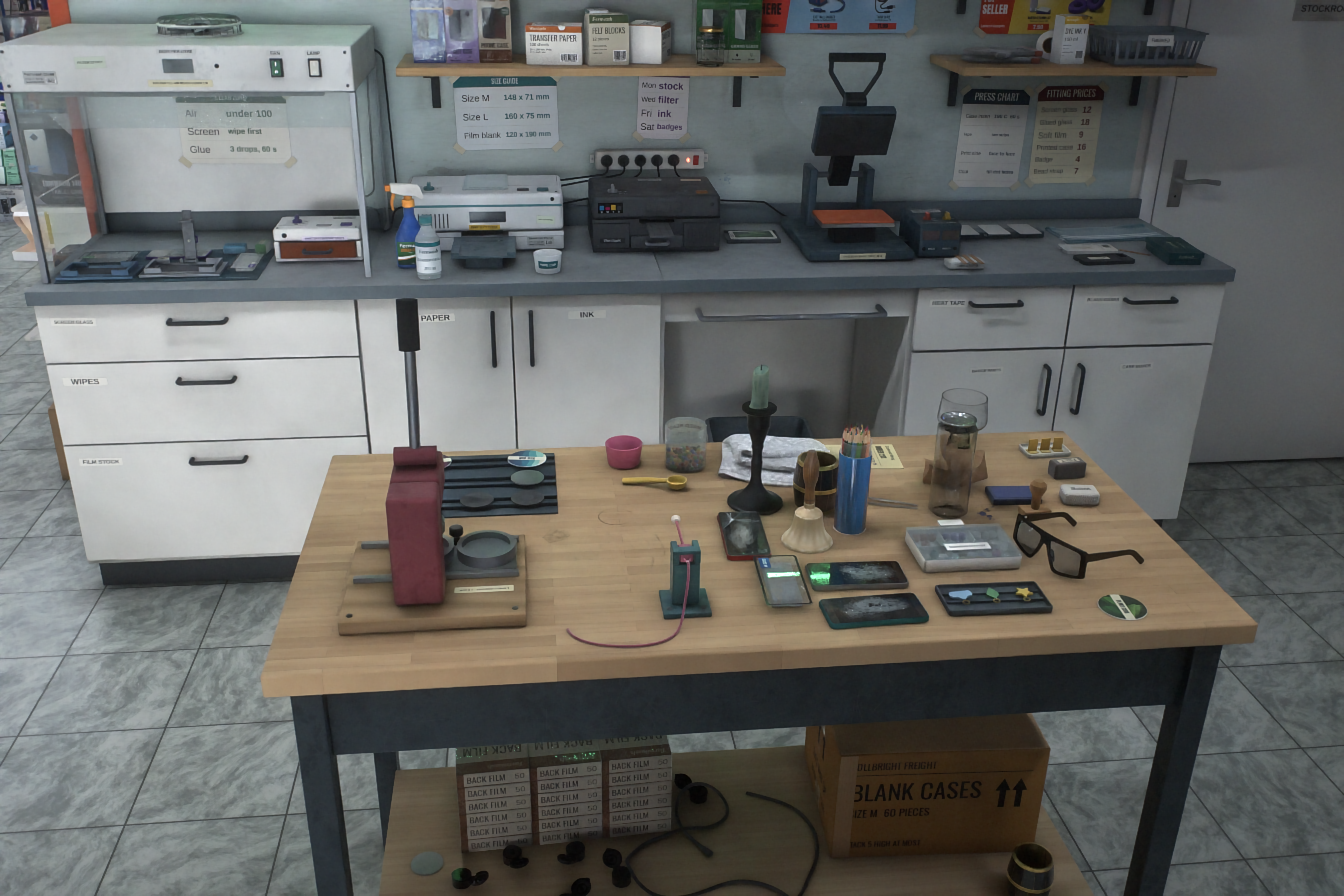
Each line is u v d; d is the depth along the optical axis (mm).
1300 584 3595
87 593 3451
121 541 3366
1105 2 3634
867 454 1938
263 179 3541
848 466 1939
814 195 3586
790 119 3675
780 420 3766
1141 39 3429
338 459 2220
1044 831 2313
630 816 2268
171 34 3055
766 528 2003
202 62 2930
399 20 3435
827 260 3380
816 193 3586
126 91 2938
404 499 1660
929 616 1765
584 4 3473
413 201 3217
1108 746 2894
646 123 3629
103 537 3355
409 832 2286
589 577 1851
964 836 2238
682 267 3321
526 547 1933
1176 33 3423
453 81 3517
